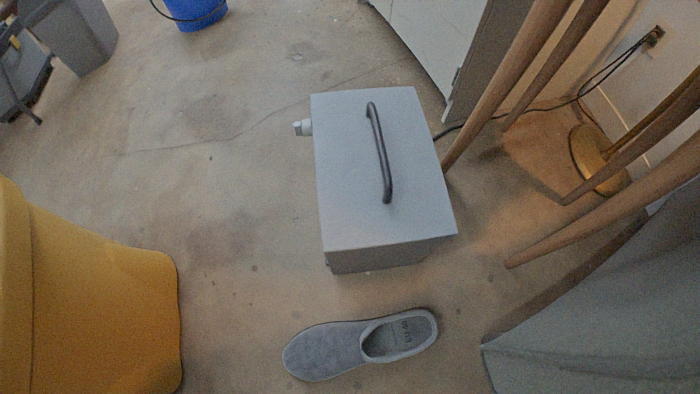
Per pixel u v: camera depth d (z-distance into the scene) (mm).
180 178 588
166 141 631
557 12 188
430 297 488
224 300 487
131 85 731
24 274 151
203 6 748
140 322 340
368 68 708
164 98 692
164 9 931
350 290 497
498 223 540
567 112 667
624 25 402
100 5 699
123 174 597
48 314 175
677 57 308
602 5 239
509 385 259
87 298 247
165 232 539
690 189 298
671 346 76
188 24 788
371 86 681
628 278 219
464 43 422
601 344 144
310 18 812
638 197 196
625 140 482
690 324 74
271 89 683
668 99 321
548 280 488
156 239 532
